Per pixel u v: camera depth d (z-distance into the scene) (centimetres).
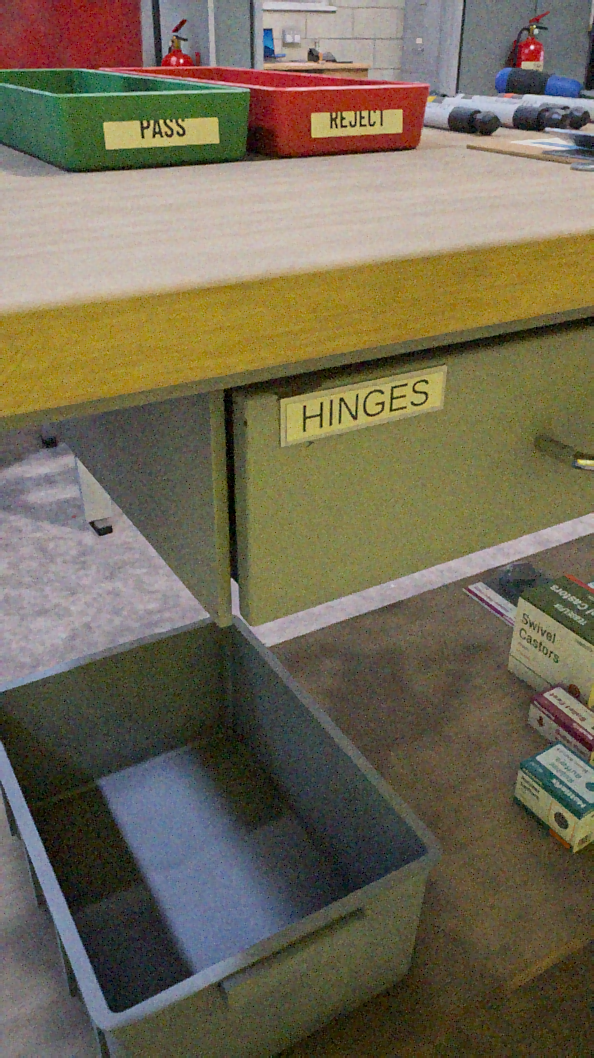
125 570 178.2
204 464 41.8
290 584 44.5
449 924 83.6
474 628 125.0
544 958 80.8
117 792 97.1
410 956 76.9
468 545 50.4
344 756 80.5
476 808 96.1
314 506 43.0
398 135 57.9
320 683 114.3
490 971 79.5
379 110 56.3
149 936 81.7
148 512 51.5
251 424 39.0
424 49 703.5
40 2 353.0
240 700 100.7
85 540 188.5
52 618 163.6
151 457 48.5
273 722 93.5
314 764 86.7
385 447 43.7
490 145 59.1
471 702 111.3
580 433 51.2
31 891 86.6
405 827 73.4
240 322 29.9
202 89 56.5
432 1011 76.2
